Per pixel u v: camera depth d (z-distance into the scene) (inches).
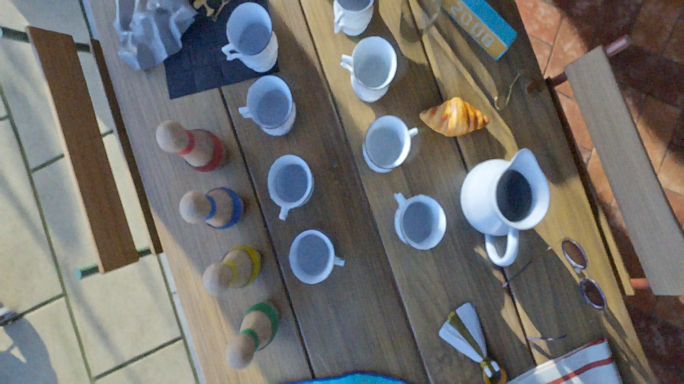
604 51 28.22
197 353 30.36
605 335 30.27
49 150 61.39
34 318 60.23
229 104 31.22
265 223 31.29
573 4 62.04
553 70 61.53
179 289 30.59
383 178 30.90
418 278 30.53
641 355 30.19
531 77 31.20
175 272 30.65
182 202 22.16
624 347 30.22
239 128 31.13
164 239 30.77
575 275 30.49
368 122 31.11
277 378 30.25
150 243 31.69
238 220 29.79
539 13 61.97
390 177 30.90
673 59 61.54
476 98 31.15
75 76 30.34
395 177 30.90
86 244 60.66
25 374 59.88
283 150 31.04
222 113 31.19
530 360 30.22
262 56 28.45
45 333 60.13
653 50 61.61
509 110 31.09
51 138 61.47
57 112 28.28
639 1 61.96
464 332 29.95
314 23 31.49
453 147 30.98
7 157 61.36
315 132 31.09
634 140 28.13
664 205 27.80
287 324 30.42
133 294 60.28
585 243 30.60
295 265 27.28
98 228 28.32
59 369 59.90
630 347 30.22
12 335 60.13
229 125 31.16
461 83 31.21
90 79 61.85
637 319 59.76
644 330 59.69
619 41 27.47
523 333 30.35
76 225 60.80
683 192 60.61
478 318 30.38
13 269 60.59
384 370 30.23
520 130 31.02
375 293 30.50
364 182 30.89
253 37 30.58
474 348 29.76
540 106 31.10
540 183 24.38
